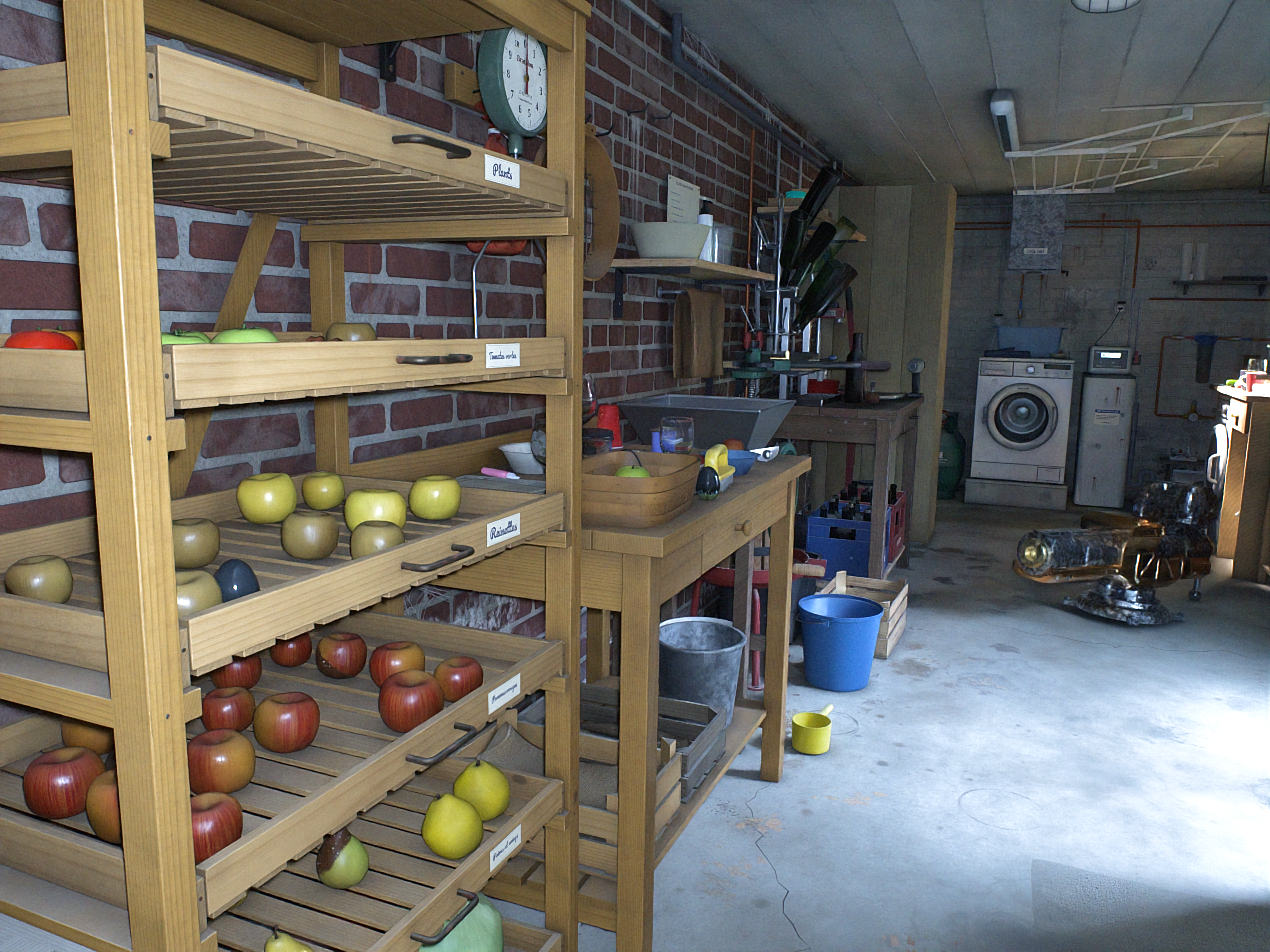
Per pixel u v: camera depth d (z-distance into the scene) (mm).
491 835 1419
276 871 922
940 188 4947
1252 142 4772
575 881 1564
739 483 1993
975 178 6146
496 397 2196
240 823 936
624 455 1818
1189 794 2468
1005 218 6856
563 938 1563
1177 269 6502
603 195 2474
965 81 3733
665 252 2641
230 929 1185
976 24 3027
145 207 722
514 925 1579
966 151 5209
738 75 3653
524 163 1247
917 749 2716
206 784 1041
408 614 1952
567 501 1445
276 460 1570
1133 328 6655
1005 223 6846
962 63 3481
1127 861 2151
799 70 3615
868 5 2876
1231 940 1868
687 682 2300
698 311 3114
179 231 1362
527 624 2424
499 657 1515
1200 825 2312
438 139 1015
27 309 1163
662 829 1871
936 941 1861
